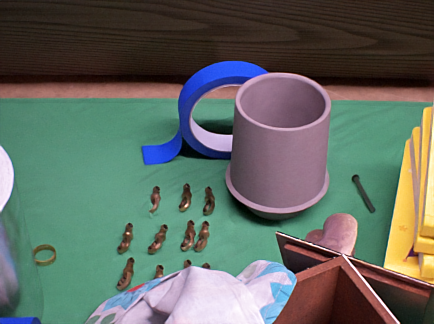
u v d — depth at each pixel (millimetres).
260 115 693
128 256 657
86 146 764
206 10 799
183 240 672
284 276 491
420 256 564
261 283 488
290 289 482
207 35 820
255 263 535
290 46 828
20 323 490
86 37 822
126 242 669
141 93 832
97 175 733
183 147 765
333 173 738
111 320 571
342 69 847
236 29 814
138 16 805
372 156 757
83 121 794
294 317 515
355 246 668
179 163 747
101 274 642
